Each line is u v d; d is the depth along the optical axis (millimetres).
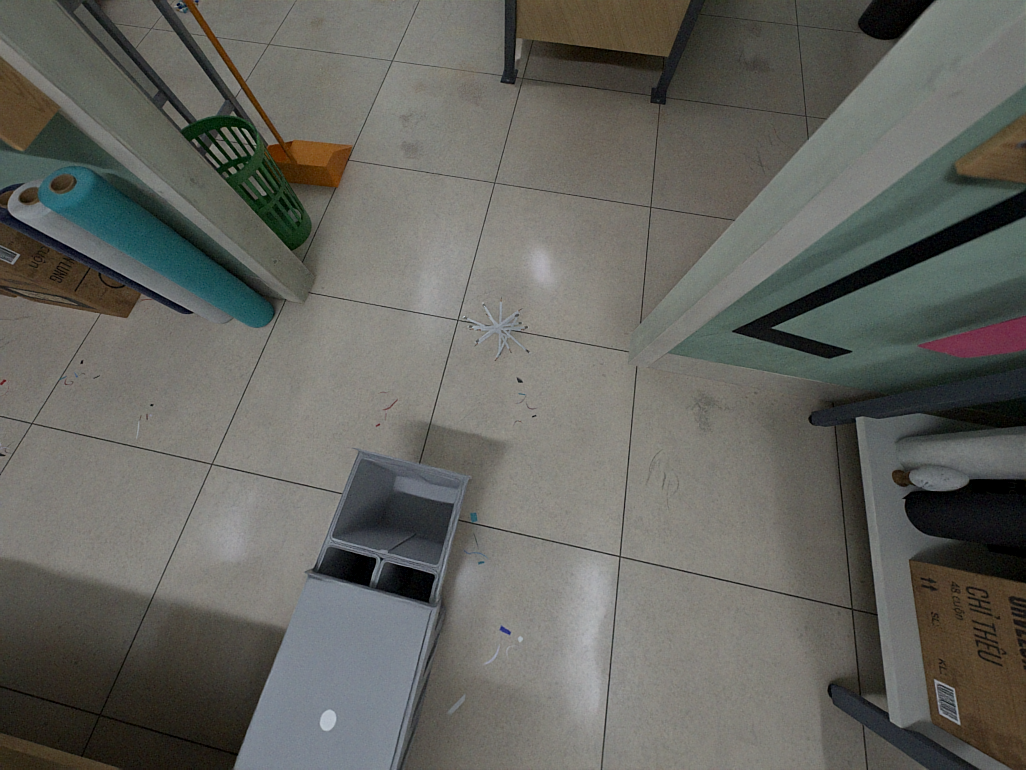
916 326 586
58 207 573
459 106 1333
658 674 775
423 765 729
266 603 823
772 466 912
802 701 758
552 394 977
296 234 1095
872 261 476
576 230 1150
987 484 739
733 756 730
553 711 756
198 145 1030
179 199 671
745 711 754
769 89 1350
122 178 649
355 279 1097
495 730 746
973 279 470
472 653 790
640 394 975
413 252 1127
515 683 772
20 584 839
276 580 838
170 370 1007
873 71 358
